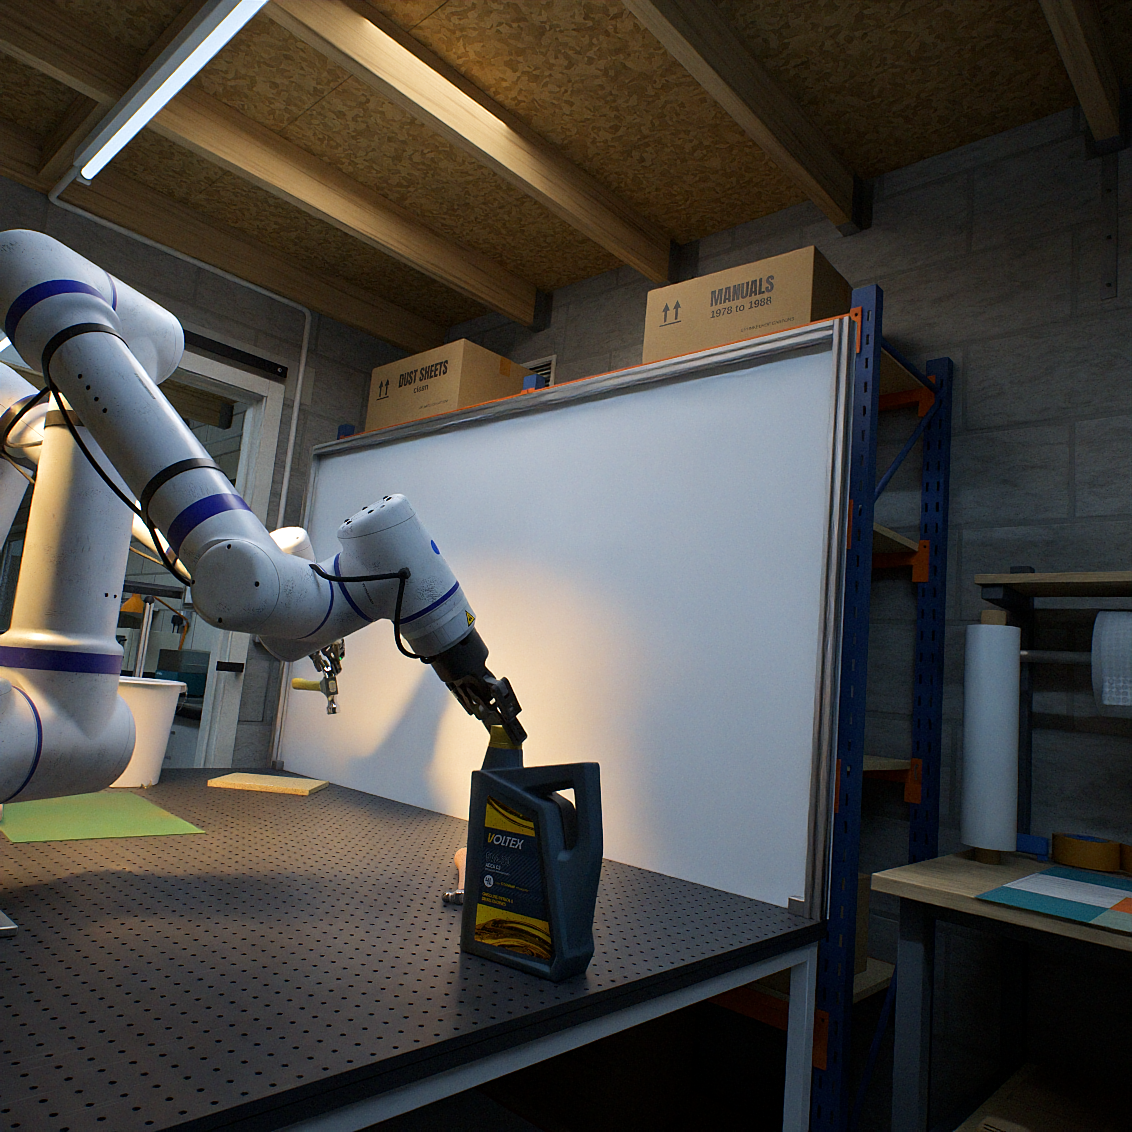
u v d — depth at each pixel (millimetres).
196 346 2703
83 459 1162
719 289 1959
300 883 1329
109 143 2026
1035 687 1771
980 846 1480
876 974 1772
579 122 2114
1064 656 1599
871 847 1949
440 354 2672
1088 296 1821
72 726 1122
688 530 1739
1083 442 1783
